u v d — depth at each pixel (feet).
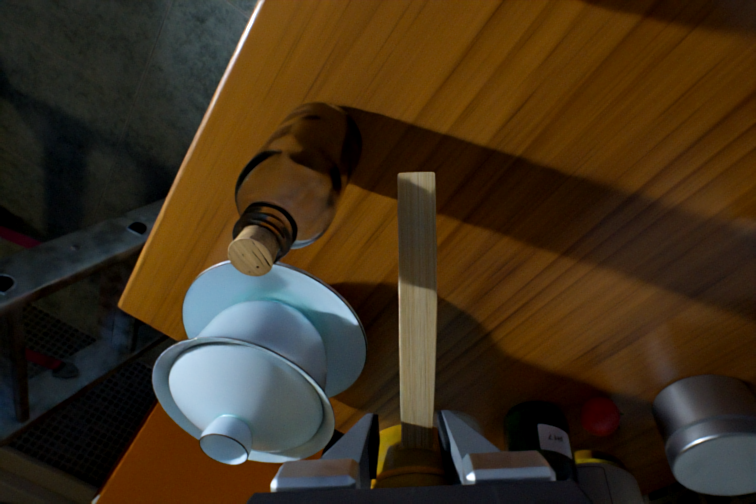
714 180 0.718
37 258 2.720
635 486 1.035
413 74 0.697
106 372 3.728
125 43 3.417
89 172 4.104
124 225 3.164
